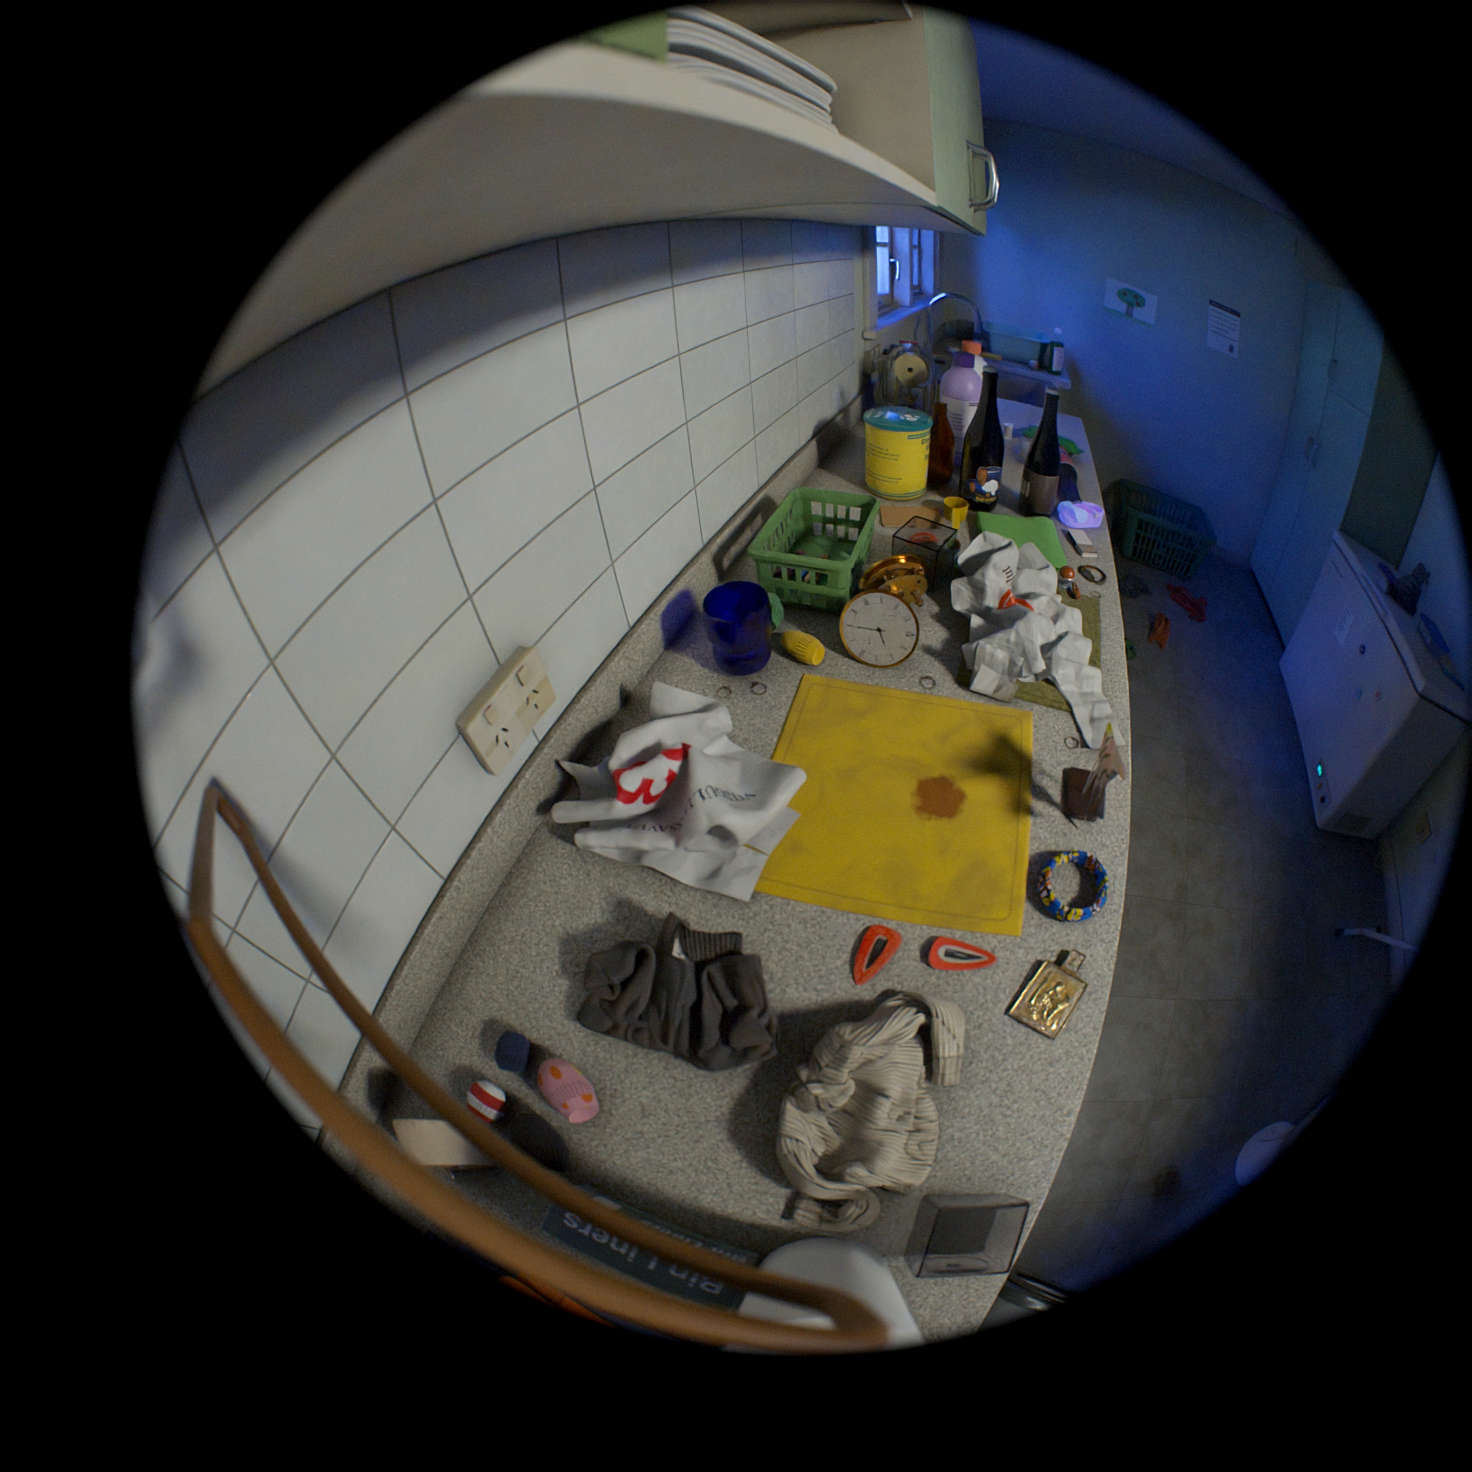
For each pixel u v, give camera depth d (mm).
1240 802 1512
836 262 993
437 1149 225
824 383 1134
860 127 330
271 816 238
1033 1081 367
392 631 356
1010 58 673
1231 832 1435
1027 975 450
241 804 207
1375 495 1173
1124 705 685
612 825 579
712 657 775
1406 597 965
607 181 165
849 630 743
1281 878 1252
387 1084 305
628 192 214
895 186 270
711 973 425
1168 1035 1002
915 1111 348
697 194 281
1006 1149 317
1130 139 1070
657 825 561
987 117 1408
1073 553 948
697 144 127
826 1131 347
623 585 673
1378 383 854
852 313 1178
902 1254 242
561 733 602
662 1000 417
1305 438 1640
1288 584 1967
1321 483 1539
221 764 188
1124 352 2154
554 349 432
